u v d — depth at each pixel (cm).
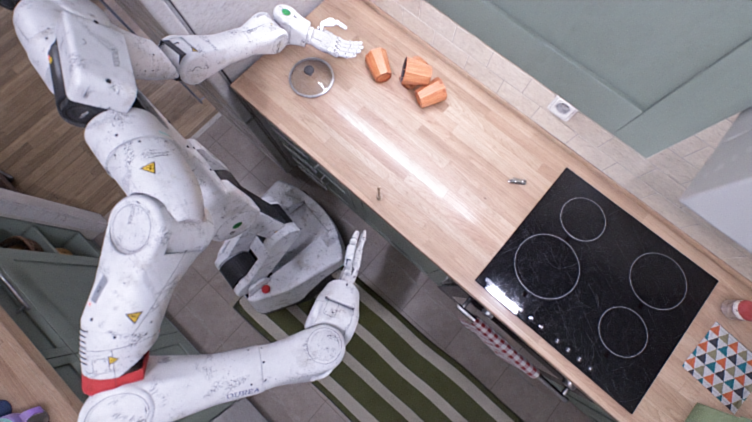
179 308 188.3
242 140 211.5
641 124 50.0
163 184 44.8
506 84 107.3
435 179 109.4
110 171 46.4
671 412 93.7
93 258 170.0
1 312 102.5
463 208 107.2
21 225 155.8
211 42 85.6
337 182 144.0
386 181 109.3
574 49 49.1
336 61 119.6
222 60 88.7
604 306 99.6
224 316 187.3
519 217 106.5
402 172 110.0
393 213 106.9
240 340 184.4
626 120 51.3
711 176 35.9
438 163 110.7
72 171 207.1
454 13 58.7
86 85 41.1
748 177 30.8
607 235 104.5
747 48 34.9
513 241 104.1
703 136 76.5
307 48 120.9
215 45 86.0
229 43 89.1
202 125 213.9
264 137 157.8
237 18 104.0
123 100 45.0
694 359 96.7
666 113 46.1
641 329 98.1
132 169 44.5
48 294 129.1
